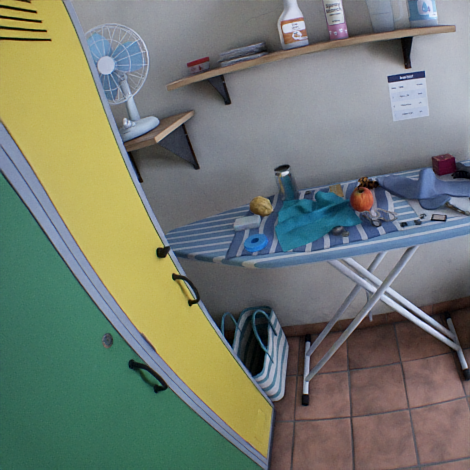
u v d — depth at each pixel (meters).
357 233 0.877
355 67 1.015
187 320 0.781
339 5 0.829
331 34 0.870
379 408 1.175
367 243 0.833
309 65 1.010
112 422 0.438
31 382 0.341
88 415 0.402
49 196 0.424
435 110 1.083
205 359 0.811
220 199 1.235
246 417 0.933
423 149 1.151
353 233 0.880
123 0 0.866
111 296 0.530
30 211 0.387
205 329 0.861
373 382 1.300
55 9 0.464
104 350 0.468
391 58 1.001
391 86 1.043
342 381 1.334
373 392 1.253
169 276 0.752
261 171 1.183
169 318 0.704
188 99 1.048
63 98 0.472
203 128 1.100
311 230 0.924
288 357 1.505
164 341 0.656
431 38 0.967
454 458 0.918
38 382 0.349
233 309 1.533
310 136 1.124
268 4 0.912
